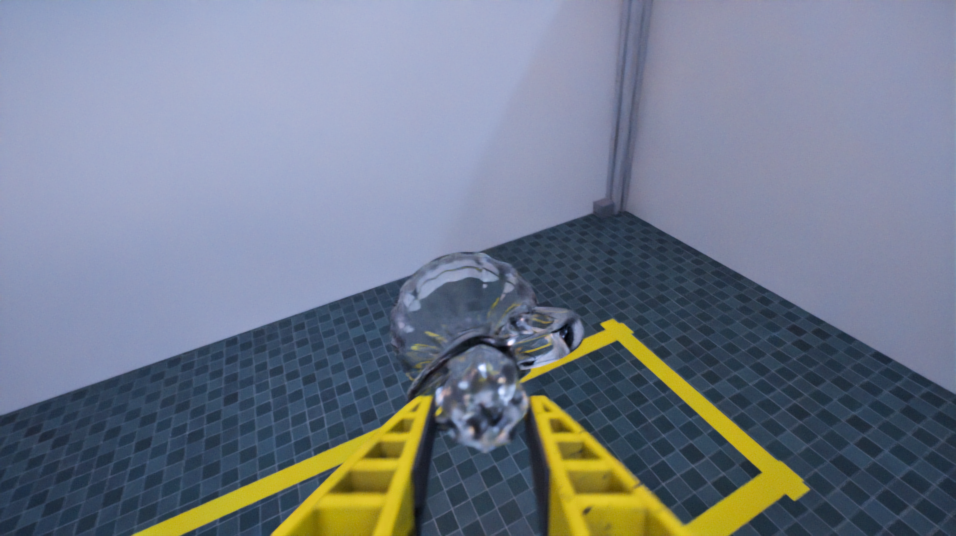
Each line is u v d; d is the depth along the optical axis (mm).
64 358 719
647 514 78
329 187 775
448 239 947
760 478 526
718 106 781
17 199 593
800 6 618
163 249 705
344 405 673
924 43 515
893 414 579
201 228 715
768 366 662
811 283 729
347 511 79
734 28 712
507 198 964
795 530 477
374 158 786
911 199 572
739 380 646
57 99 562
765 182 746
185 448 634
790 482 519
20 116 554
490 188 930
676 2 792
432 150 828
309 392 701
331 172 764
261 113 672
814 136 654
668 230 989
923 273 586
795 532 475
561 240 1012
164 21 571
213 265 752
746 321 744
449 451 592
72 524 555
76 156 599
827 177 656
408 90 753
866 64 571
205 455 621
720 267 875
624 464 556
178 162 655
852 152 616
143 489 586
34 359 700
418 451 100
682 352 700
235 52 620
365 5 663
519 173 945
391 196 837
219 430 655
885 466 525
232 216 727
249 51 627
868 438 555
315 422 651
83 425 686
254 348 799
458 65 771
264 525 532
